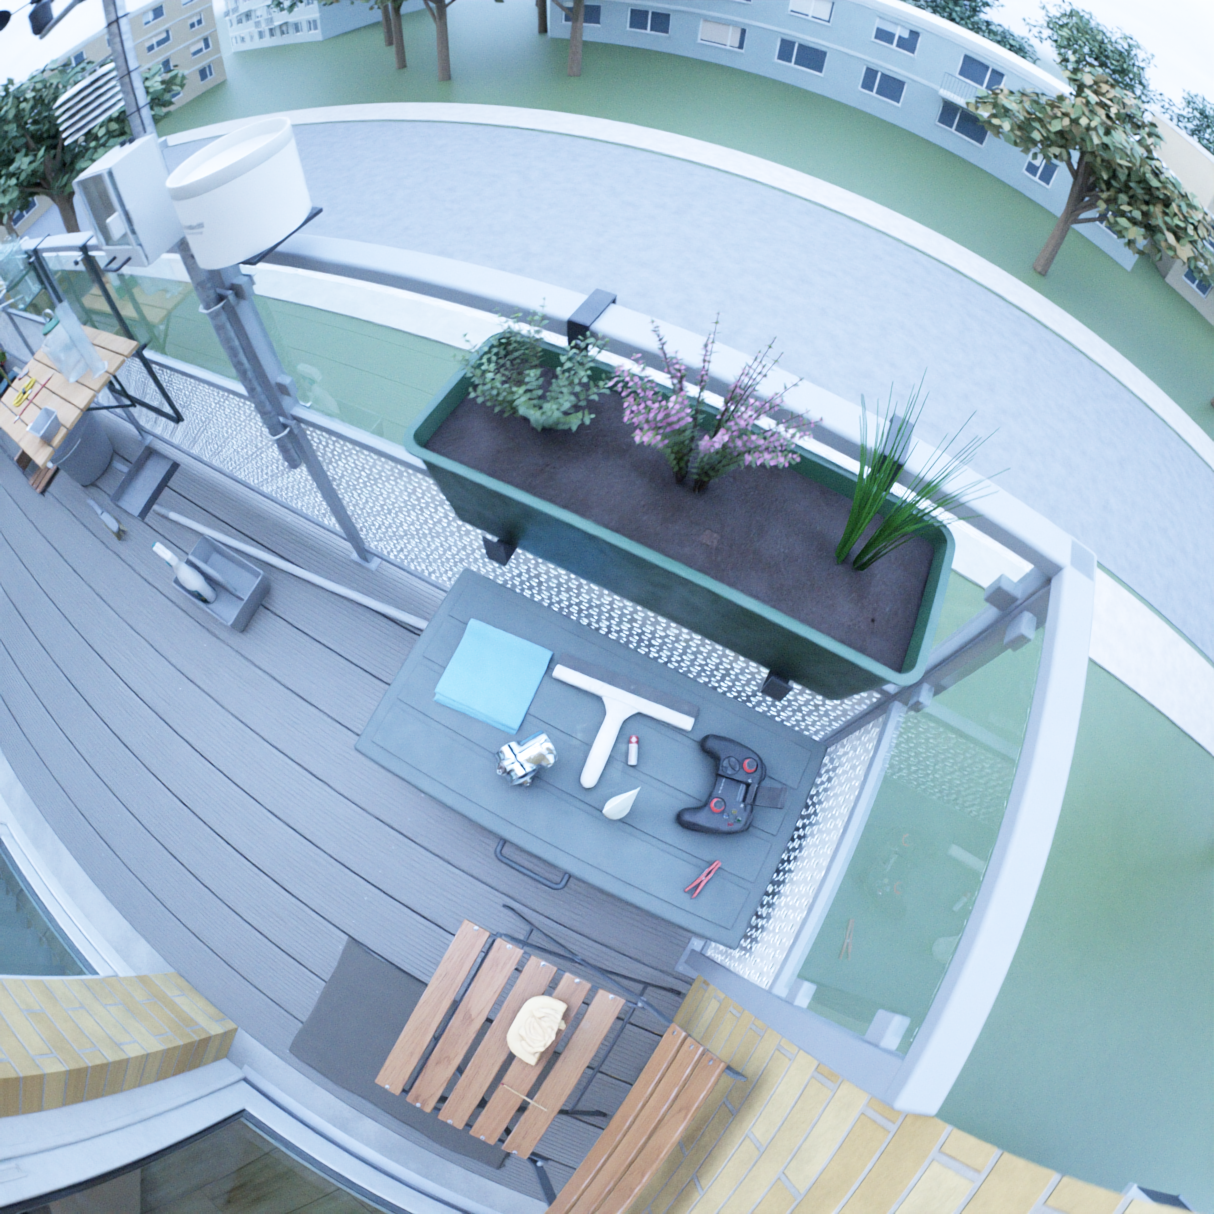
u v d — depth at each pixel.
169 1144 0.647
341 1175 0.969
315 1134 1.089
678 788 1.060
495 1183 1.111
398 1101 1.177
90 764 1.415
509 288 0.595
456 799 1.037
